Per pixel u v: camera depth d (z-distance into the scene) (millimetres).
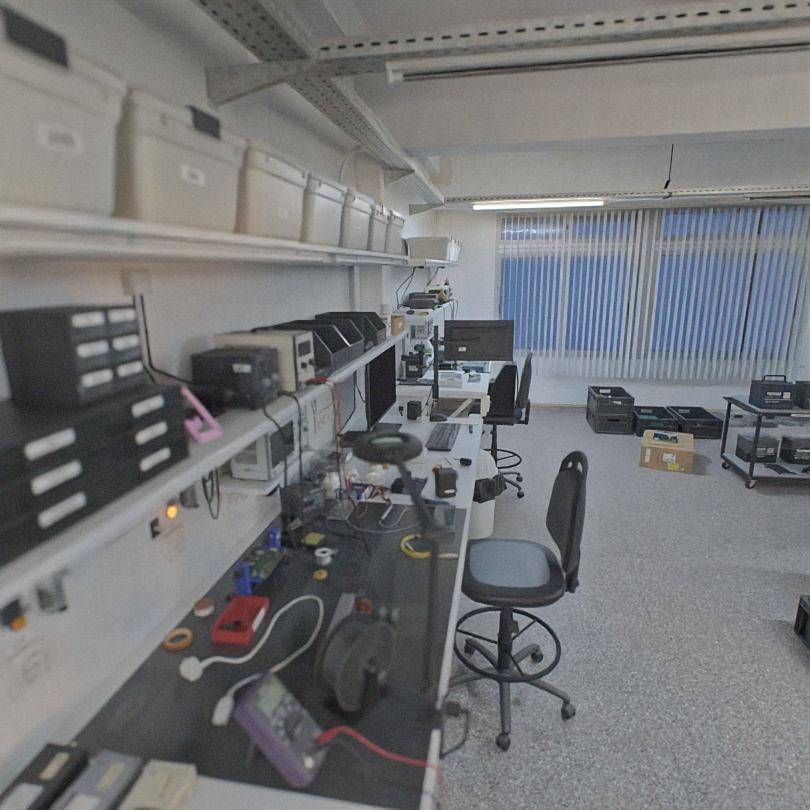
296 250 1422
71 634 1051
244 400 1295
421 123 3023
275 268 2085
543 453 5367
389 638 1087
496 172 6019
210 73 1568
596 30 1380
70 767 889
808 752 2040
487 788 1915
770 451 4612
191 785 881
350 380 2951
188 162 937
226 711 1033
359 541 1708
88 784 858
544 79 2858
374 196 3169
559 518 2163
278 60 1526
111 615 1160
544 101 2883
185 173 931
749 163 5551
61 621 1026
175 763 943
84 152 706
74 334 866
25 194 628
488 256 6563
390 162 2994
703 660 2523
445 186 6155
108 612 1151
